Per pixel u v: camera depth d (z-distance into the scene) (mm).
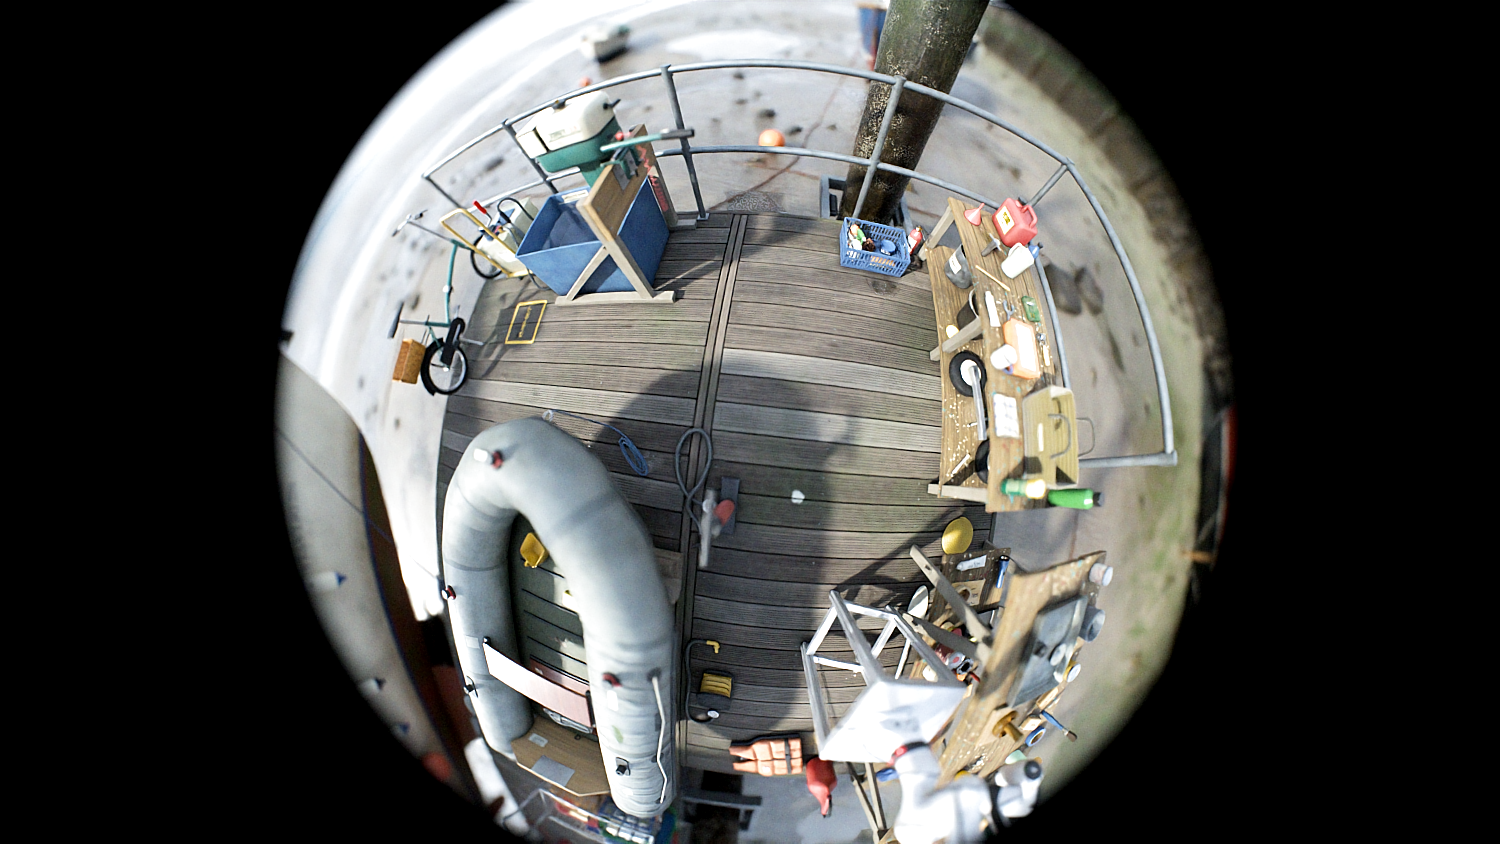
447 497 755
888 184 1308
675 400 1466
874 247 1566
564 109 524
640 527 900
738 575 1321
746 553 1339
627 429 1449
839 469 1392
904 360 1472
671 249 1625
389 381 2652
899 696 540
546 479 741
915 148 1012
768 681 1206
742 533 1355
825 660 1102
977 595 994
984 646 568
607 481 903
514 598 1012
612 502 856
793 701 1175
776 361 1485
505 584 938
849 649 1228
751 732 1131
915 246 1459
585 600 704
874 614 1137
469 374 1551
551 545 720
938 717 508
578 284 1352
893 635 1230
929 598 1257
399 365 975
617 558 764
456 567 733
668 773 667
